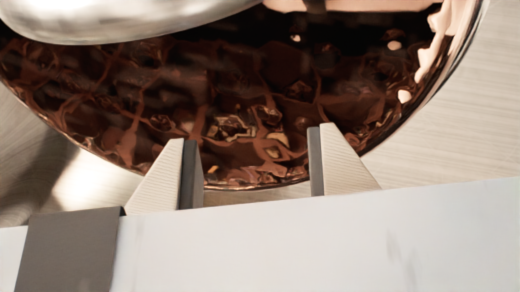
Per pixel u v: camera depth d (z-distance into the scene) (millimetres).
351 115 235
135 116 248
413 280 126
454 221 133
